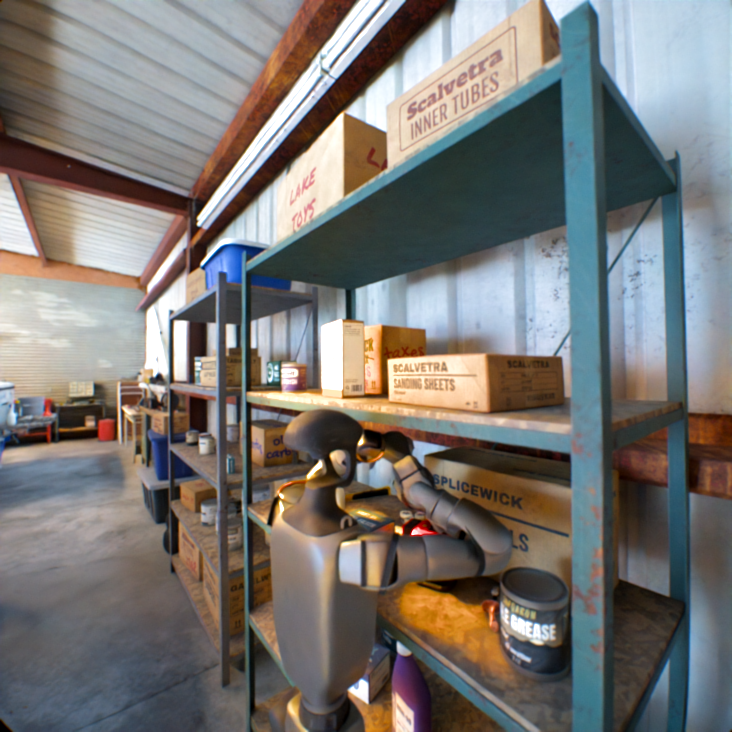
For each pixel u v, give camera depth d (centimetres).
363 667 61.9
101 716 140.5
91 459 576.6
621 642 62.7
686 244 90.9
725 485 70.5
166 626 193.4
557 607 55.5
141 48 258.8
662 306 94.8
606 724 41.5
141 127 344.7
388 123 83.6
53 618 198.9
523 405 63.9
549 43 60.5
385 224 92.0
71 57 268.2
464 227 94.2
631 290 102.9
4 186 463.7
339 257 118.4
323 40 226.9
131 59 268.5
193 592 204.9
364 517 96.2
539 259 120.9
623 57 104.2
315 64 180.9
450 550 54.4
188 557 228.7
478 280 140.3
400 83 177.7
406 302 175.4
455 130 58.6
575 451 43.7
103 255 715.6
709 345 87.4
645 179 70.1
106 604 211.9
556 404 70.1
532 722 48.5
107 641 182.0
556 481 74.2
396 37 167.6
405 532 84.2
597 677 41.4
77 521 332.8
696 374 89.2
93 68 277.7
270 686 155.7
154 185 446.1
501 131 55.9
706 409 87.7
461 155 62.3
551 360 69.5
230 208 343.5
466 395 62.5
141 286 853.6
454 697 95.6
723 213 85.5
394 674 84.4
